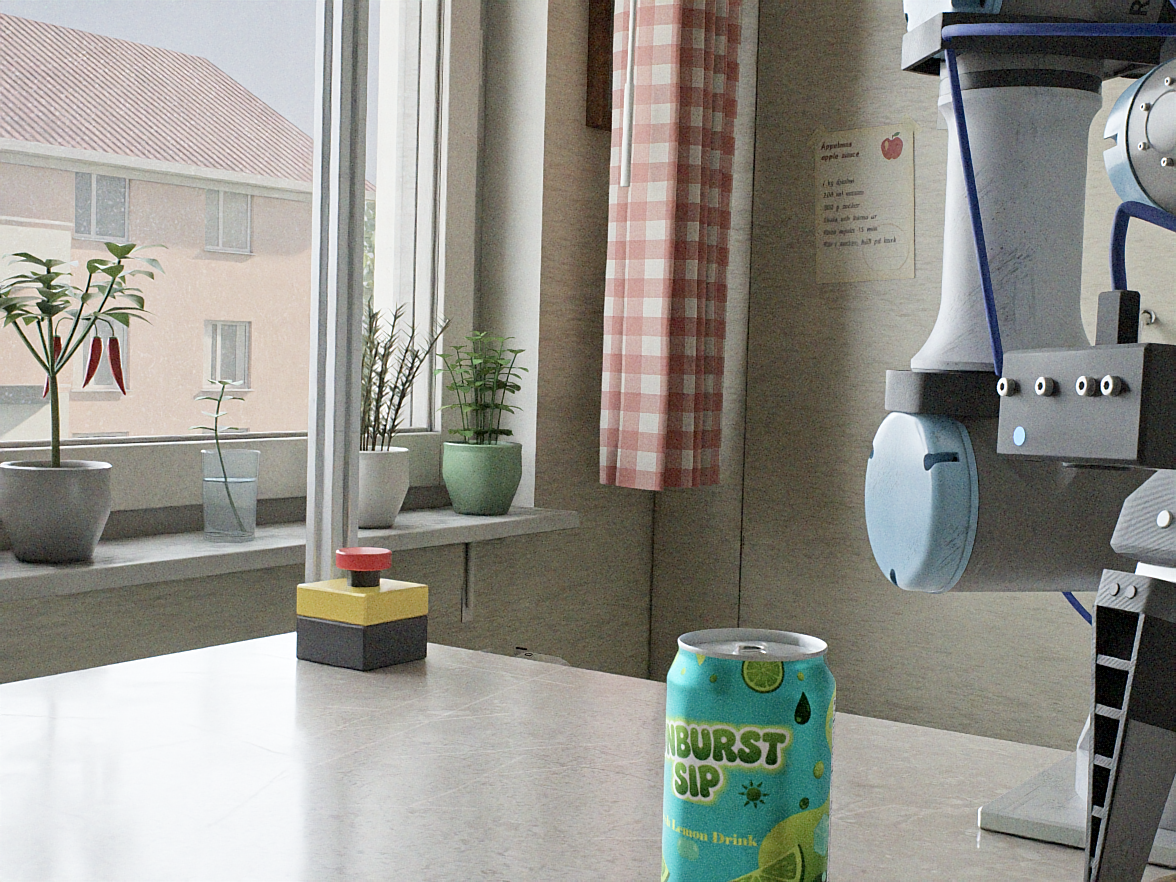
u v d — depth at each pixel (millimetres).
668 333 2042
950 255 744
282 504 1898
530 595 2150
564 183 2163
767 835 600
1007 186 720
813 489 2236
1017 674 2074
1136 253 1971
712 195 2107
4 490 1471
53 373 1498
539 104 2122
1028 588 745
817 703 606
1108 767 495
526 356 2146
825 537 2227
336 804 782
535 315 2135
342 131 1214
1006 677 2082
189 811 763
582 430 2230
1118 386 415
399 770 848
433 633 1986
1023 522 714
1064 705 2039
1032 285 721
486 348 2185
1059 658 2041
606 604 2304
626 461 2076
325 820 755
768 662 600
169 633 1637
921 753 917
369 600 1100
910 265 2142
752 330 2285
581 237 2203
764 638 656
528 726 955
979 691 2104
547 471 2167
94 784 804
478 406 2017
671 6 2018
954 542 711
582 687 1070
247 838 724
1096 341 457
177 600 1644
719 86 2099
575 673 1116
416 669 1114
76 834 723
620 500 2320
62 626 1528
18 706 968
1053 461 449
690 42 2051
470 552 2026
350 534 1245
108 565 1477
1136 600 499
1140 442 407
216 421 1652
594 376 2247
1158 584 495
